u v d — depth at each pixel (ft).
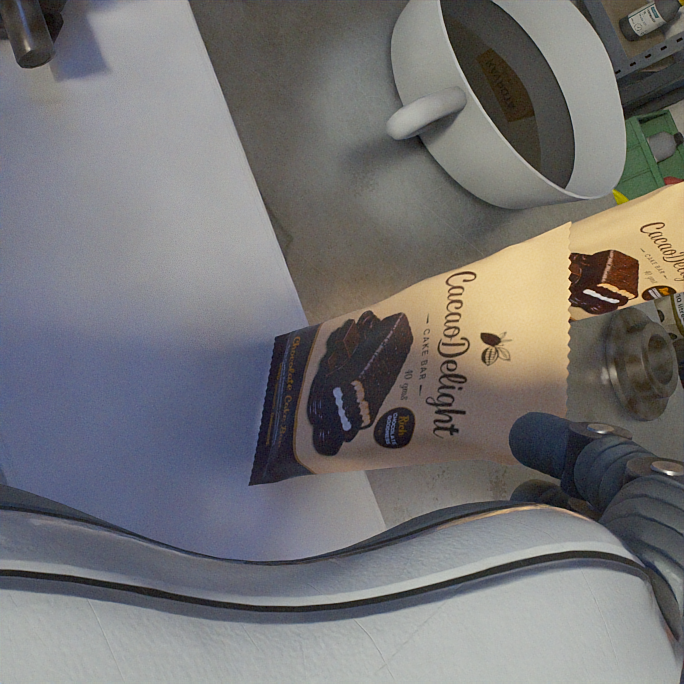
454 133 1.406
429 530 0.185
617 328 1.797
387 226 1.385
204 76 1.176
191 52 1.170
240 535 1.033
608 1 5.787
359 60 1.449
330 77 1.384
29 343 0.904
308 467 0.926
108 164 1.031
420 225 1.444
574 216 1.833
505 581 0.165
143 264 1.034
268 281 1.166
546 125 1.715
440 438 0.704
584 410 1.663
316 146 1.318
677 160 6.439
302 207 1.264
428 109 1.246
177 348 1.039
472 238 1.539
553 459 0.398
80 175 0.999
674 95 6.472
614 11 5.808
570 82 1.801
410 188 1.452
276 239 1.195
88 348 0.955
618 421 1.750
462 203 1.546
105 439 0.941
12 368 0.883
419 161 1.489
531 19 1.745
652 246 1.158
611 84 1.738
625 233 1.160
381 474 1.240
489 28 1.666
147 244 1.045
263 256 1.171
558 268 0.693
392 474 1.255
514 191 1.480
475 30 1.623
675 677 0.178
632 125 5.809
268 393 1.103
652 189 5.900
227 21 1.253
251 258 1.155
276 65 1.302
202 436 1.033
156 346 1.019
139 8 1.122
